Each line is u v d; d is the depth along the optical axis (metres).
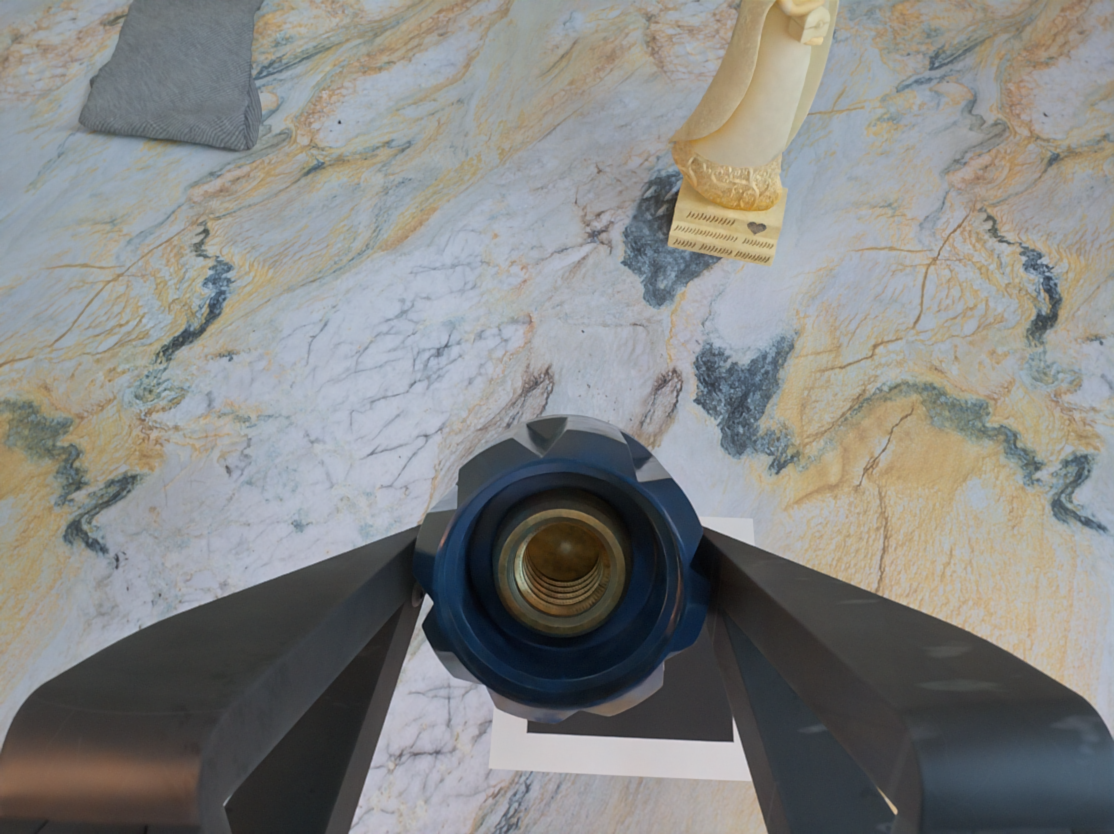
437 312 0.359
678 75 0.445
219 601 0.097
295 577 0.107
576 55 0.455
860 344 0.349
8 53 0.463
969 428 0.327
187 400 0.336
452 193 0.397
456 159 0.410
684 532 0.119
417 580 0.122
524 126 0.423
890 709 0.072
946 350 0.347
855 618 0.094
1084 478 0.315
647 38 0.463
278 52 0.458
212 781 0.068
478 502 0.124
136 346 0.350
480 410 0.332
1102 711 0.269
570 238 0.381
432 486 0.314
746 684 0.115
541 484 0.137
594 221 0.387
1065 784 0.067
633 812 0.254
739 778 0.259
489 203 0.394
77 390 0.338
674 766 0.261
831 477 0.316
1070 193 0.397
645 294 0.364
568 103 0.433
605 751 0.264
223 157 0.413
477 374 0.342
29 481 0.316
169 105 0.421
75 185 0.403
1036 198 0.395
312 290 0.366
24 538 0.303
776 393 0.336
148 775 0.066
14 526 0.306
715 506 0.310
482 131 0.421
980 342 0.349
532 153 0.412
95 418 0.331
